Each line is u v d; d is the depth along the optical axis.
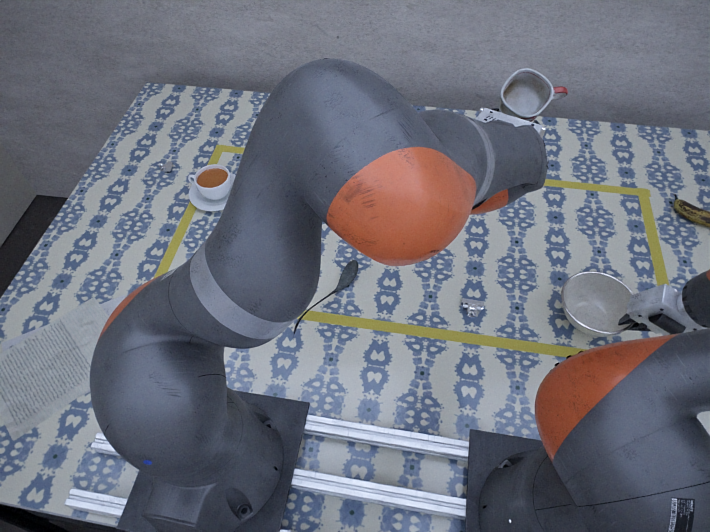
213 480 0.844
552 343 1.185
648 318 1.057
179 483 0.827
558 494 0.743
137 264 1.352
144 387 0.639
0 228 2.368
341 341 1.203
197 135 1.646
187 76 1.891
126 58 1.872
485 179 0.659
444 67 1.708
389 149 0.457
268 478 0.958
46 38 1.859
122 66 1.902
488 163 0.656
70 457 1.066
